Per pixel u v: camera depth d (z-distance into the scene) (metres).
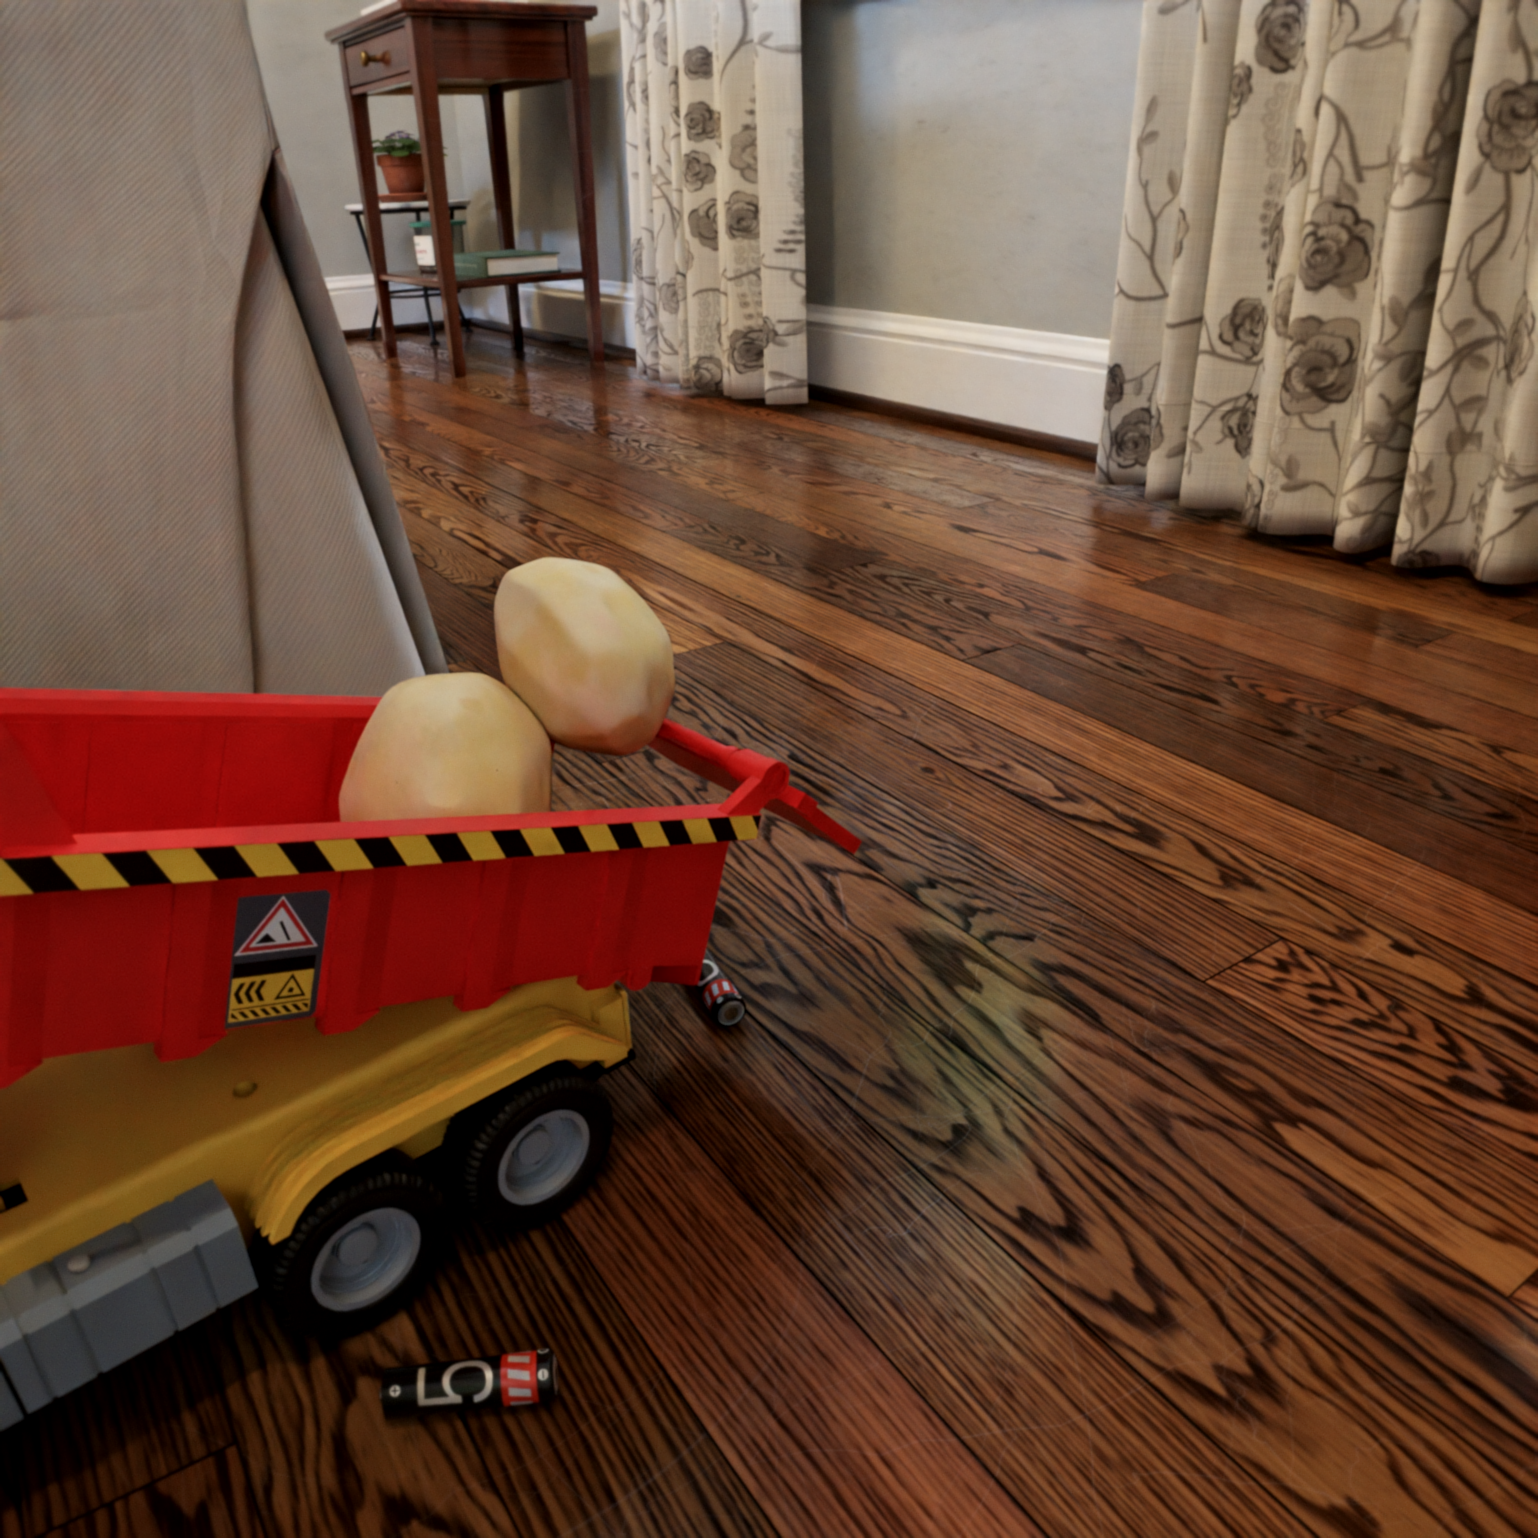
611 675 0.397
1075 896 0.585
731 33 1.594
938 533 1.165
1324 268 0.993
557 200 2.461
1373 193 0.969
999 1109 0.454
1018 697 0.804
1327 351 1.023
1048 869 0.608
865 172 1.671
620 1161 0.435
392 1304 0.371
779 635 0.920
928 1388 0.349
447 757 0.379
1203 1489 0.318
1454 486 0.975
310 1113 0.357
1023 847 0.628
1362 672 0.831
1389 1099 0.451
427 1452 0.333
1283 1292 0.375
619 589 0.414
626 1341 0.366
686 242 1.790
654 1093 0.468
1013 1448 0.331
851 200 1.712
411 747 0.379
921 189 1.590
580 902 0.382
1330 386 1.036
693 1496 0.321
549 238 2.536
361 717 0.432
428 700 0.390
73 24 0.399
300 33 2.537
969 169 1.510
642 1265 0.392
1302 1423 0.334
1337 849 0.618
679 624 0.948
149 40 0.413
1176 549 1.103
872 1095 0.463
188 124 0.429
